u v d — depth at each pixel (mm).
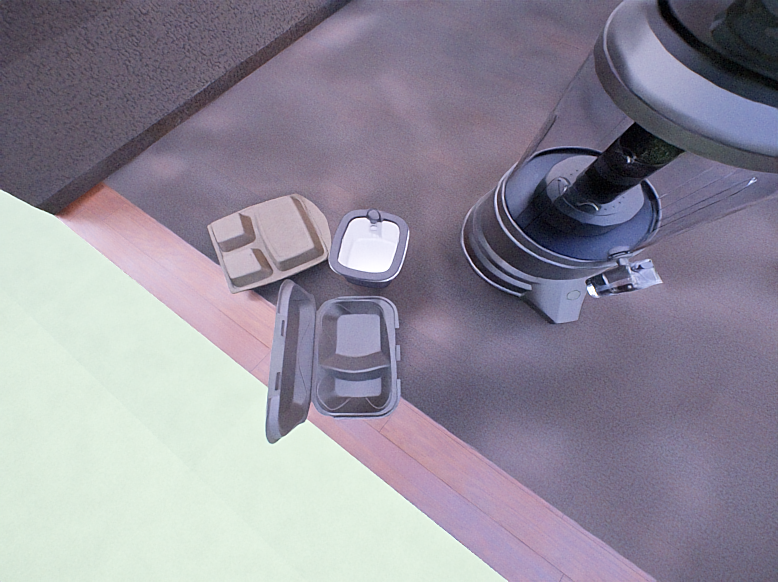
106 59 550
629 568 373
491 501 402
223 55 653
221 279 526
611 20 218
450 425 435
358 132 637
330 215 566
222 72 661
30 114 516
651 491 401
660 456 414
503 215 397
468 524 394
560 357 464
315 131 641
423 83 683
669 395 441
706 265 511
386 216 450
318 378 433
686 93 176
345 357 468
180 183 602
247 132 645
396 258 425
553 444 423
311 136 636
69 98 537
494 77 684
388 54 721
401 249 430
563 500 400
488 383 454
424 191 579
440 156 608
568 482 407
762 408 432
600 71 212
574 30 733
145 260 543
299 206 517
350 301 470
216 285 522
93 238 563
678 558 375
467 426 434
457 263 525
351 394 453
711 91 169
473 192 576
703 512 391
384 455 424
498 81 679
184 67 620
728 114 169
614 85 203
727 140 176
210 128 652
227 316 502
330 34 753
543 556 380
